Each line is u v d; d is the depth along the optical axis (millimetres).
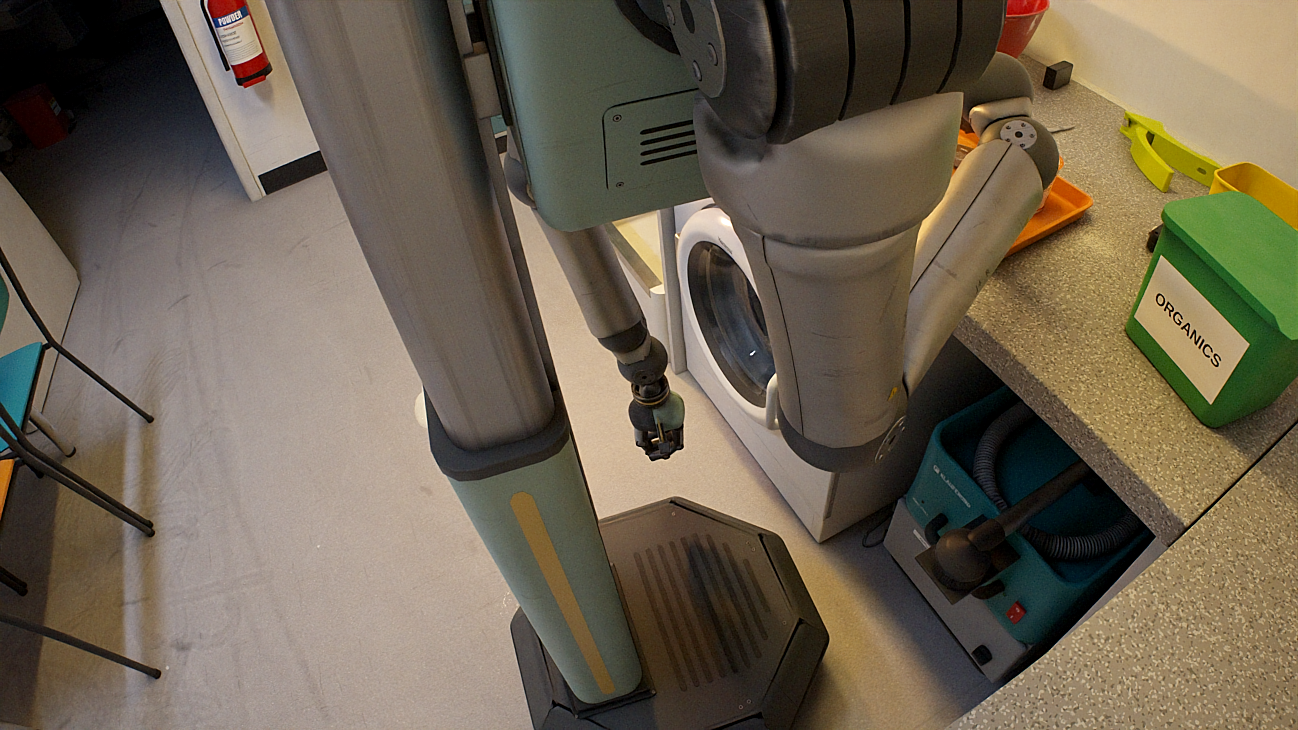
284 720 1299
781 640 1120
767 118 227
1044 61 1078
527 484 598
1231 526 488
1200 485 518
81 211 2983
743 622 1145
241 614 1469
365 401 1892
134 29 5734
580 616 809
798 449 517
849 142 239
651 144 380
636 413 1137
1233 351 499
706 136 286
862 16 195
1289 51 704
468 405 530
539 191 403
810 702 1283
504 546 659
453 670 1372
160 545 1604
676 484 1644
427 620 1450
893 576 1443
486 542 667
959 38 210
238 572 1545
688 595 1187
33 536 1638
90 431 1904
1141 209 781
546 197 404
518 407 549
